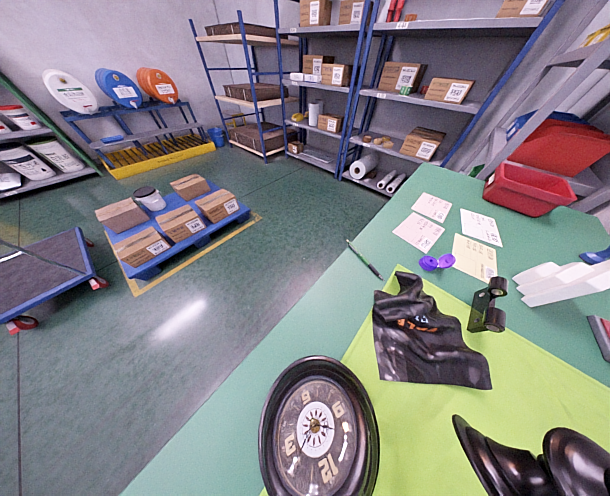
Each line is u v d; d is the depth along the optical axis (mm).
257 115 2119
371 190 2243
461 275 355
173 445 188
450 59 1385
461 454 189
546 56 1105
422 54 1471
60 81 1634
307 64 1921
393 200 535
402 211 498
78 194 1991
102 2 1838
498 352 259
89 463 692
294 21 1954
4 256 1151
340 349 258
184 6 2282
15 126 1795
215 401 214
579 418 210
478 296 309
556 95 481
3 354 928
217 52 2809
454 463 184
